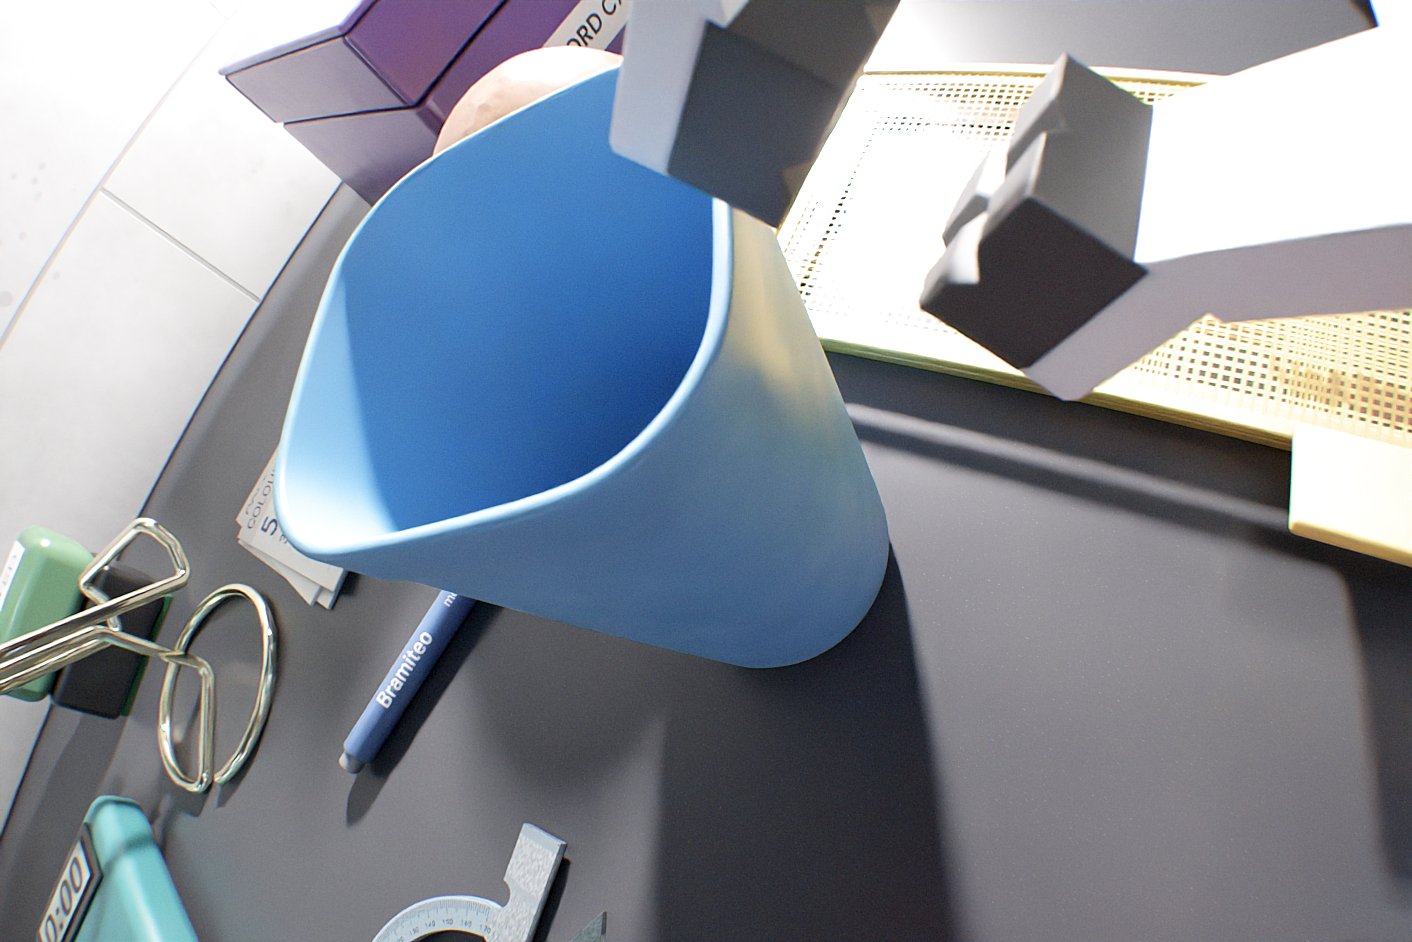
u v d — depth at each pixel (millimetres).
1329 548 111
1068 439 144
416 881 171
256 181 333
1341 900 88
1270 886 95
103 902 192
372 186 298
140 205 293
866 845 130
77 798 266
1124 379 133
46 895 253
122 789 250
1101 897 107
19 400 272
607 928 145
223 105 307
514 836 164
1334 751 98
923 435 160
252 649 240
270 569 254
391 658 206
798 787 141
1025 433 149
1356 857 90
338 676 214
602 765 162
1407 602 100
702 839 145
